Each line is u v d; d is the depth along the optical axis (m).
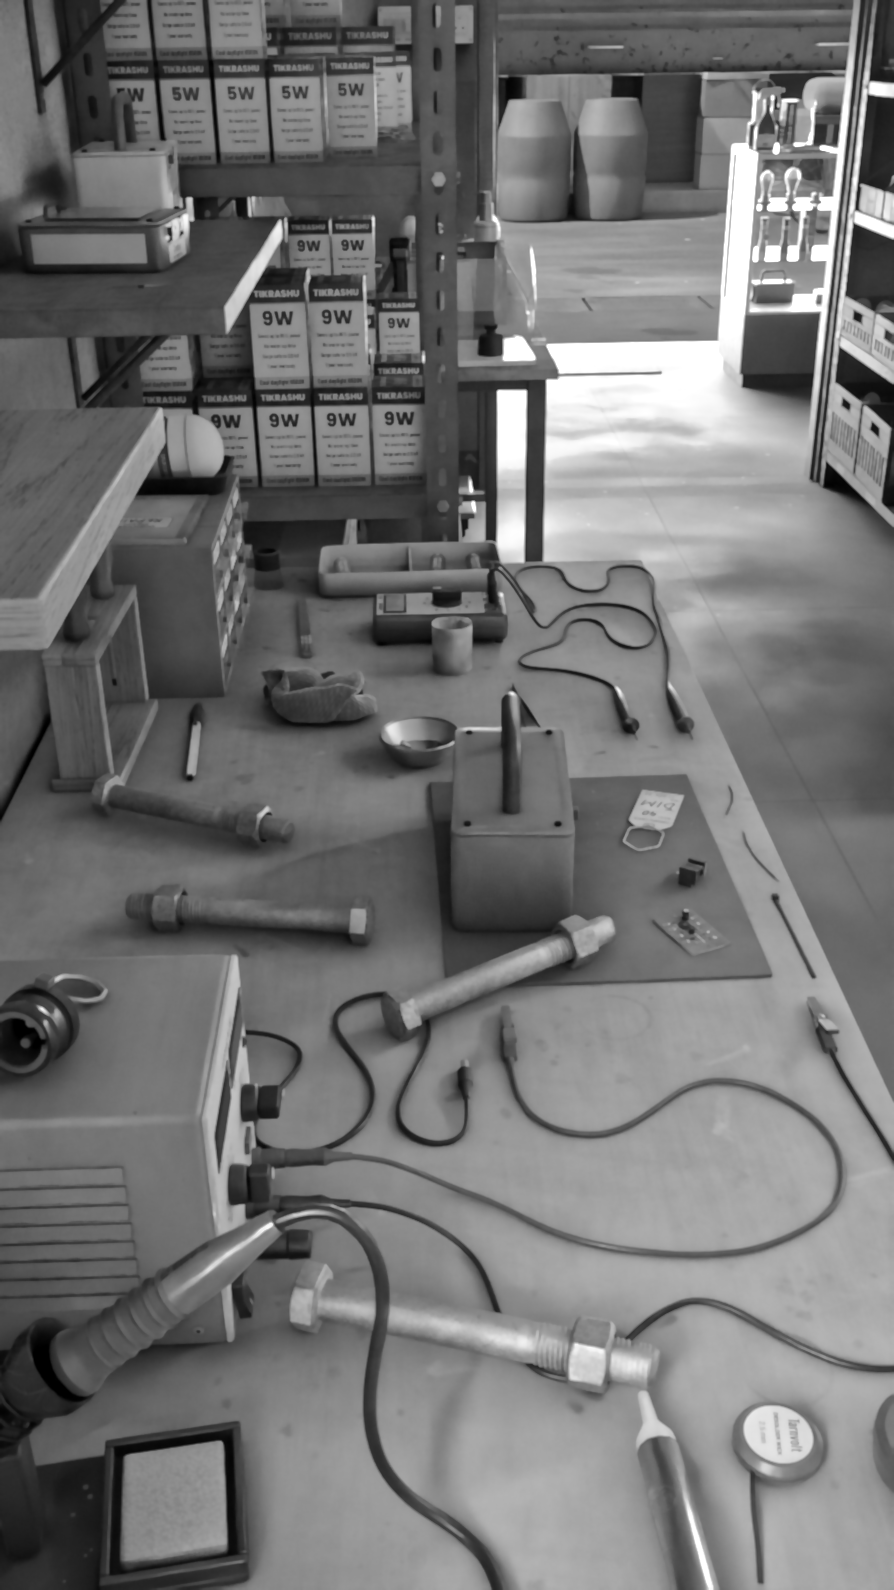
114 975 0.726
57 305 1.072
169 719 1.359
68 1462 0.645
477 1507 0.629
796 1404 0.674
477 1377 0.690
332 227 2.225
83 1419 0.671
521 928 1.022
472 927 1.022
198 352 1.760
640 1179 0.807
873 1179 0.805
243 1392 0.684
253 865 1.118
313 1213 0.555
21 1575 0.598
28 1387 0.554
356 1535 0.618
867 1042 2.144
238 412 1.719
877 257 4.459
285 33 2.012
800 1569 0.602
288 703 1.330
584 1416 0.669
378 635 1.505
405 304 2.282
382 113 1.980
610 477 4.873
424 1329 0.687
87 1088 0.648
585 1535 0.616
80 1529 0.616
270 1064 0.901
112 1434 0.664
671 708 1.367
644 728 1.328
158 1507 0.615
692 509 4.537
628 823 1.163
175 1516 0.611
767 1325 0.711
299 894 1.079
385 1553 0.610
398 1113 0.854
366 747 1.300
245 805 1.205
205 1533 0.604
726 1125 0.846
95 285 1.156
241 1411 0.674
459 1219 0.782
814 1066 0.893
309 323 1.745
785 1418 0.654
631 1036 0.922
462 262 2.884
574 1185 0.803
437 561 1.687
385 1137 0.840
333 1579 0.600
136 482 0.696
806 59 6.370
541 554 2.741
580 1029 0.929
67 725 1.200
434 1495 0.634
